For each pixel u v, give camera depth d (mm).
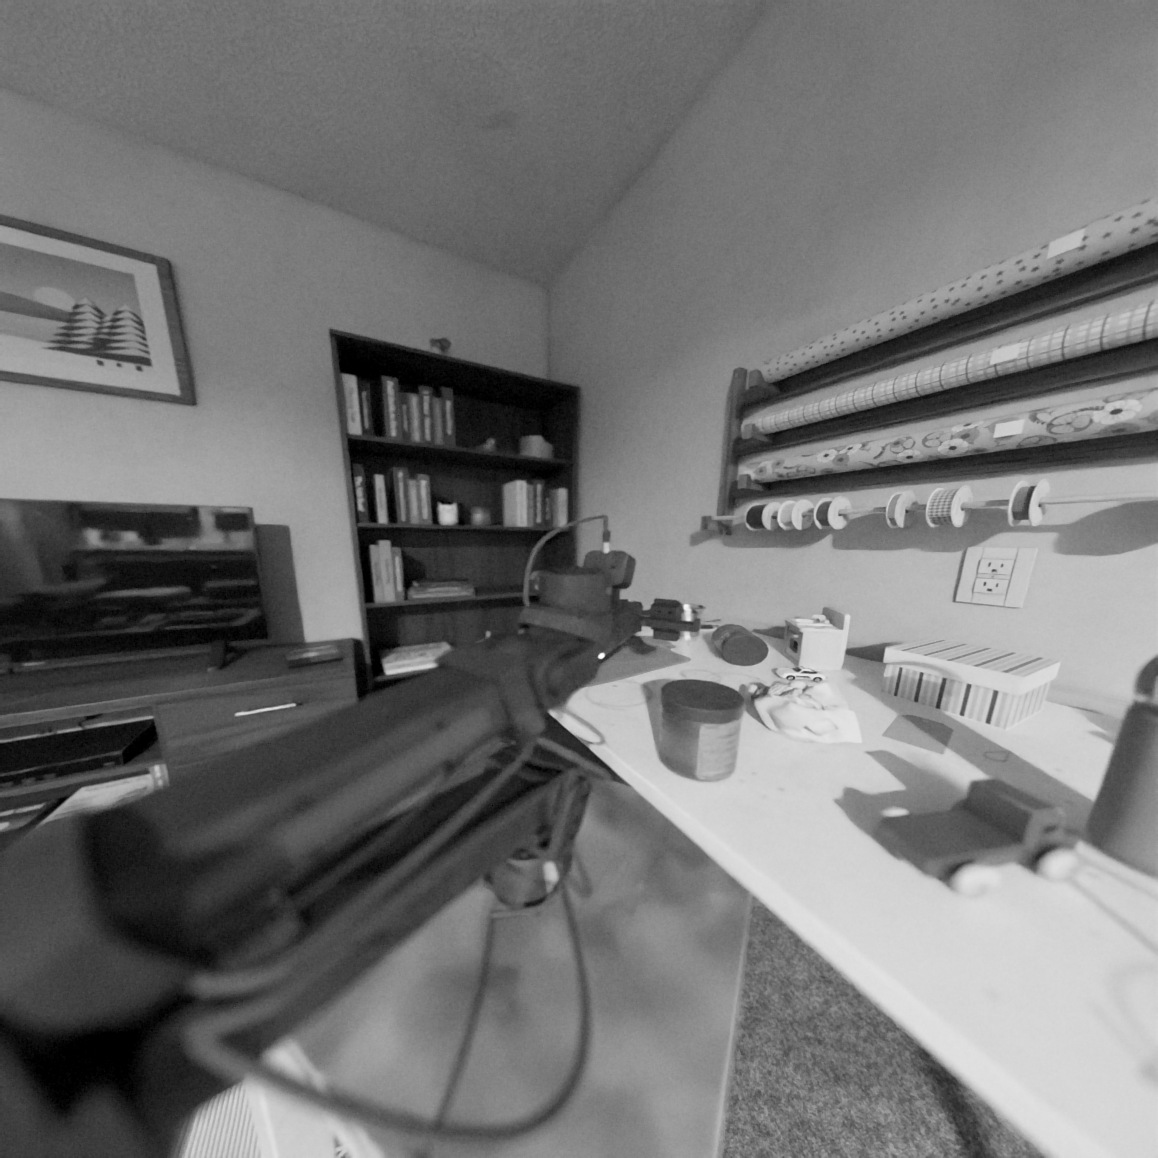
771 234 797
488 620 1733
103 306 1029
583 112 945
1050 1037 168
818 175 713
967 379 520
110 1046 101
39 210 957
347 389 1118
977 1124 521
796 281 764
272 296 1196
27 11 769
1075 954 202
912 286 614
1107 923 218
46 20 782
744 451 877
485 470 1601
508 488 1503
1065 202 482
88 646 1010
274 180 1130
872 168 644
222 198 1106
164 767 1072
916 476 618
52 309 989
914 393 570
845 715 405
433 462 1492
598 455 1409
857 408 635
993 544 564
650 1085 197
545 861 284
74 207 982
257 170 1099
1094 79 456
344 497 1390
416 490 1266
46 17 778
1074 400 490
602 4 754
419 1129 114
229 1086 122
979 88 534
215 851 112
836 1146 501
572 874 320
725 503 921
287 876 130
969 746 405
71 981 78
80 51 832
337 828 144
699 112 915
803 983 685
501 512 1669
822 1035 613
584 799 298
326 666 1120
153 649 1074
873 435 678
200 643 1122
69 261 988
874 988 194
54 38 811
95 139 979
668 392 1084
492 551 1681
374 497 1317
